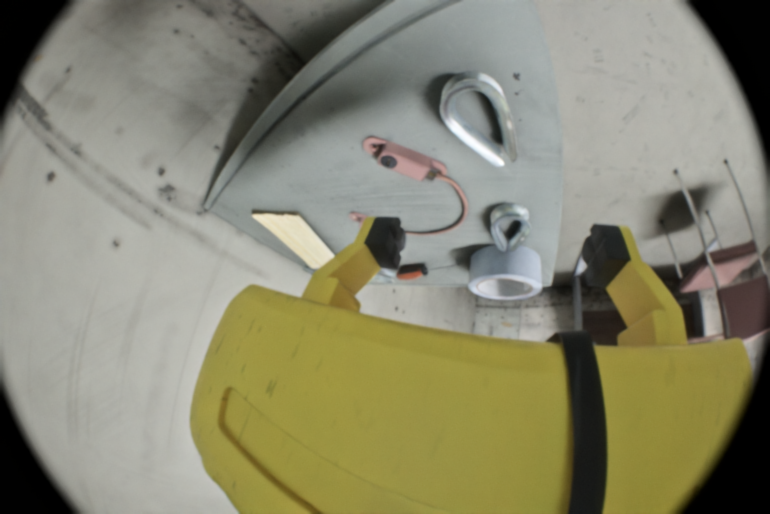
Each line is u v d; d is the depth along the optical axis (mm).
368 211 285
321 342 55
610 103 418
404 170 183
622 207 760
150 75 265
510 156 136
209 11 326
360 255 86
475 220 242
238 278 499
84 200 197
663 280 1022
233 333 69
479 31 79
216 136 446
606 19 192
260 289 79
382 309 958
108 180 241
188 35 308
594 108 473
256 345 62
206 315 423
